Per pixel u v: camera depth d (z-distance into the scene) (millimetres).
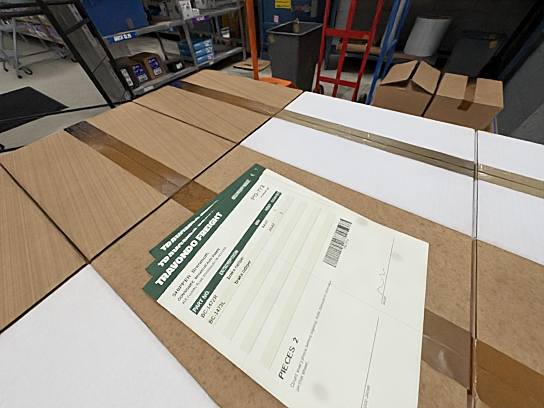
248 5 868
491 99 1009
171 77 2109
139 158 366
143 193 310
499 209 269
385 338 180
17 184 344
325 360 171
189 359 177
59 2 1137
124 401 161
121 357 180
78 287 221
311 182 314
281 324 189
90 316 202
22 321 201
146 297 212
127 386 167
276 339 182
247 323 191
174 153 374
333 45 2848
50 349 185
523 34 1922
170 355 180
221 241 249
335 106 474
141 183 325
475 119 1037
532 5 1794
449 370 166
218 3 2937
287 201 287
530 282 209
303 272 221
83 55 1761
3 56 2530
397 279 212
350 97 1980
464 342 178
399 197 288
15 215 290
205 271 225
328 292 206
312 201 285
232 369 172
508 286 207
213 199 296
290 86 1095
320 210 275
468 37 1739
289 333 185
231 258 234
